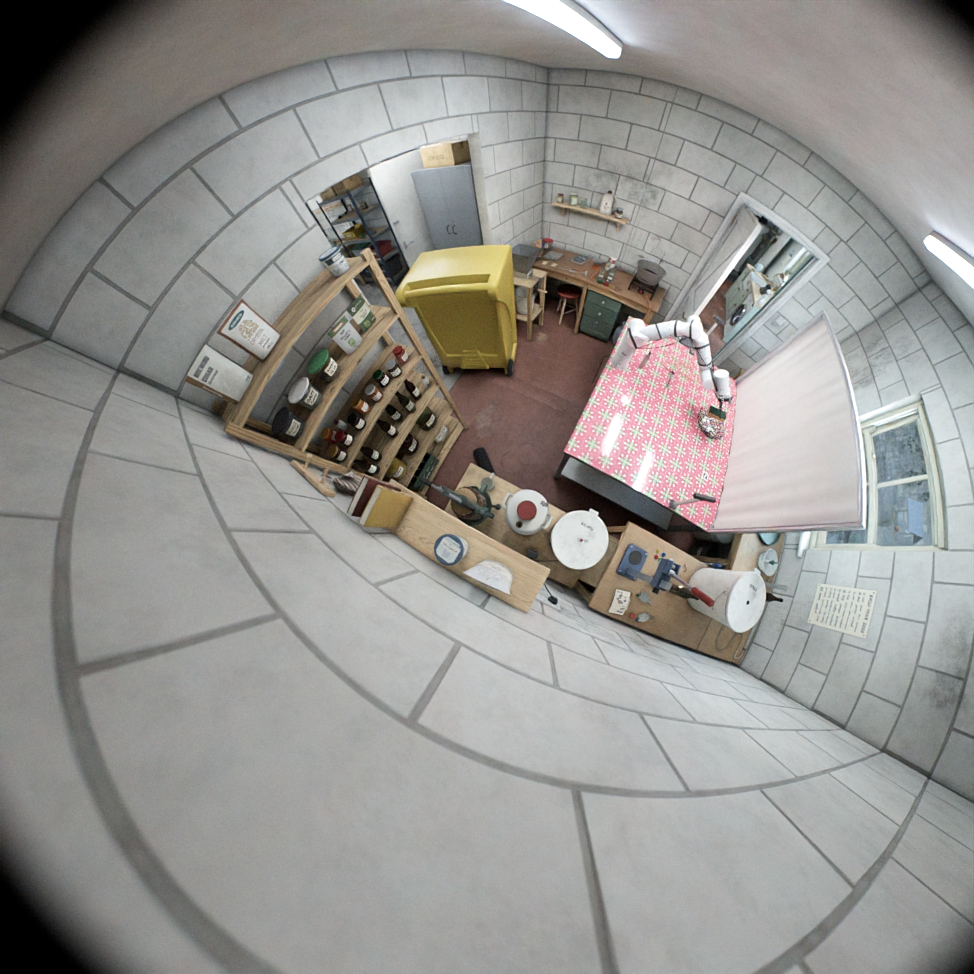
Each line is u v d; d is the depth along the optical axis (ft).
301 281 1.666
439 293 3.975
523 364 8.113
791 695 2.142
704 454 4.939
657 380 5.221
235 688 0.245
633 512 6.622
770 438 3.529
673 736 0.958
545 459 7.571
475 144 1.708
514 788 0.457
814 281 2.247
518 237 4.980
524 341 8.291
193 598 0.304
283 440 2.484
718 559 4.842
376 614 1.083
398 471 5.496
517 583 2.522
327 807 0.165
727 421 5.094
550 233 5.562
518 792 0.444
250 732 0.190
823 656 1.970
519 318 7.292
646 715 1.179
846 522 1.474
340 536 1.635
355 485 2.802
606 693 1.374
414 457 5.957
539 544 5.580
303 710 0.359
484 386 7.970
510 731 0.746
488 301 4.631
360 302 2.331
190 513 0.492
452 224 5.175
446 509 5.694
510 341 7.128
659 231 3.964
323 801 0.172
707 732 1.029
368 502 1.973
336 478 2.479
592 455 4.906
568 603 3.982
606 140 1.934
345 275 1.708
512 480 7.472
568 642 2.155
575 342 8.300
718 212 2.511
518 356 8.172
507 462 7.555
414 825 0.228
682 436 4.997
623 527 4.665
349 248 6.811
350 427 3.675
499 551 2.572
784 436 3.104
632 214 3.830
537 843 0.266
